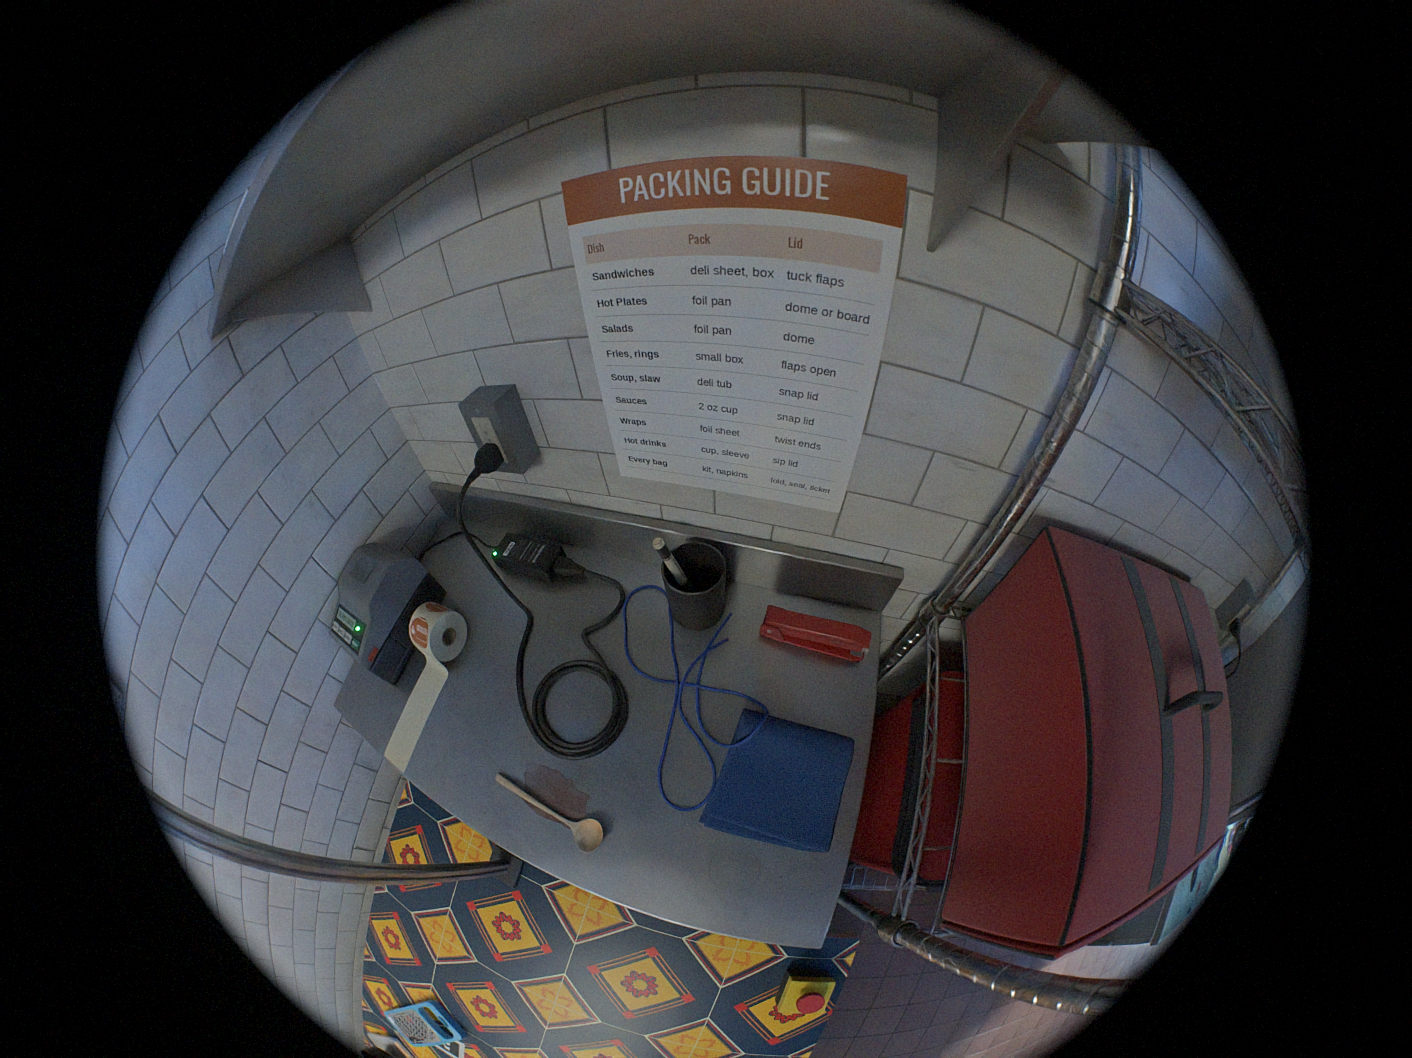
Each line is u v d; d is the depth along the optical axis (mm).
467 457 543
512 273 279
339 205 106
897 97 87
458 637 494
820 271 229
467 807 357
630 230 234
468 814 351
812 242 212
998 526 314
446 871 278
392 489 543
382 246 238
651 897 304
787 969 311
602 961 327
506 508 591
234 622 229
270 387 238
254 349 181
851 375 293
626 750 418
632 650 503
